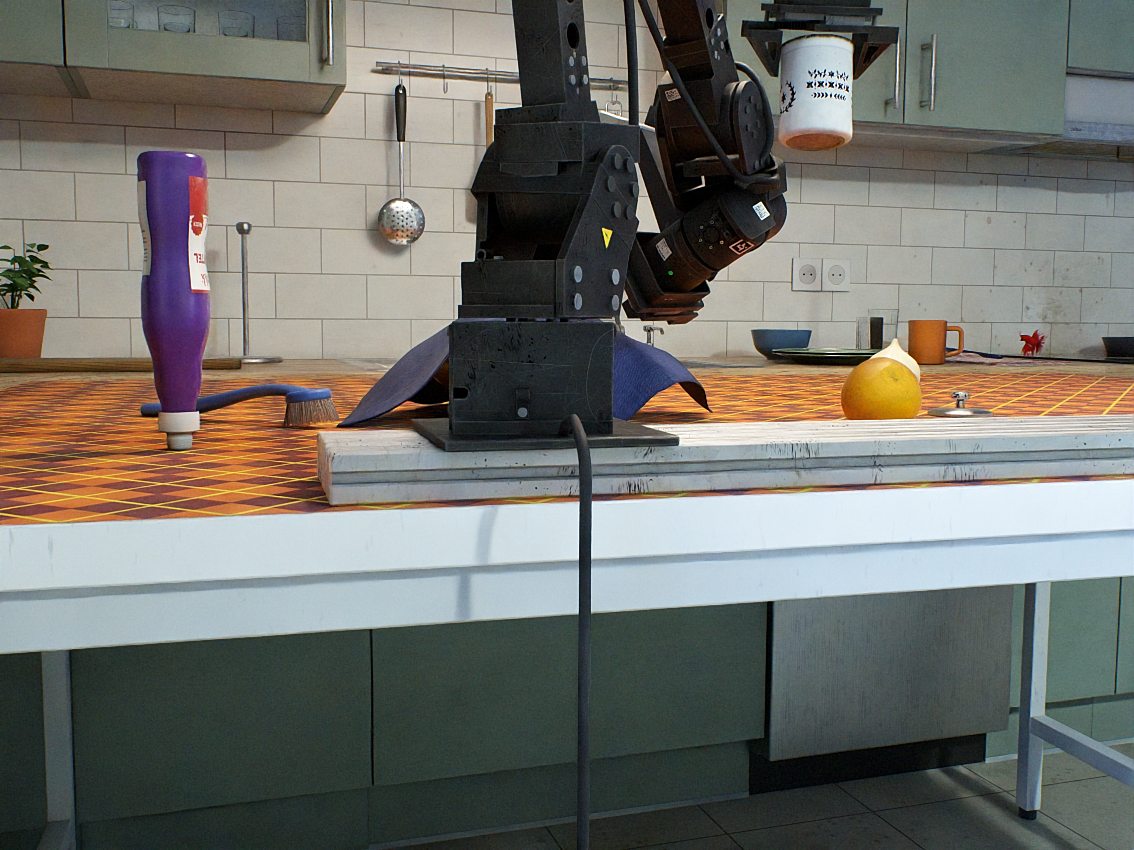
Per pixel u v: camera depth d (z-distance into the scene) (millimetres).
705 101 894
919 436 722
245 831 2053
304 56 2138
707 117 900
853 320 2944
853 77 1153
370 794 2120
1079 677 2551
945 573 729
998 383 1851
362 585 626
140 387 1610
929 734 2417
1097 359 2654
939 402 1424
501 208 713
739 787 2371
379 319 2556
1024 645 2268
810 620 2299
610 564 665
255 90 2224
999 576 741
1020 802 2289
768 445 689
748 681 2281
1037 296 3121
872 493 698
